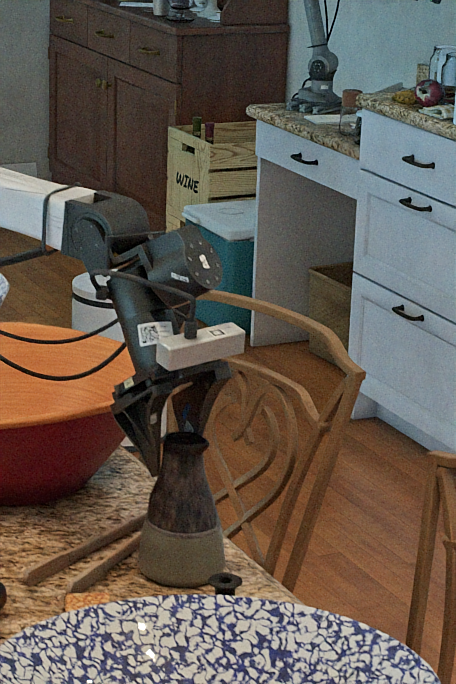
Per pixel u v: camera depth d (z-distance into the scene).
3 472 1.936
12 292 5.977
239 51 6.203
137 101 6.453
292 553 2.468
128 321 1.796
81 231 1.791
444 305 4.401
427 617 3.785
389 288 4.630
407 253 4.543
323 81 5.223
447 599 2.085
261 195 5.361
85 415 1.891
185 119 6.186
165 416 4.705
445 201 4.346
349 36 5.903
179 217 6.050
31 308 5.811
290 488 2.486
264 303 2.553
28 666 1.518
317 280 5.364
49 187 1.842
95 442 1.949
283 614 1.609
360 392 4.904
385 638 1.560
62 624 1.572
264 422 4.876
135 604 1.610
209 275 1.767
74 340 1.903
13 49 7.203
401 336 4.614
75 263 6.350
